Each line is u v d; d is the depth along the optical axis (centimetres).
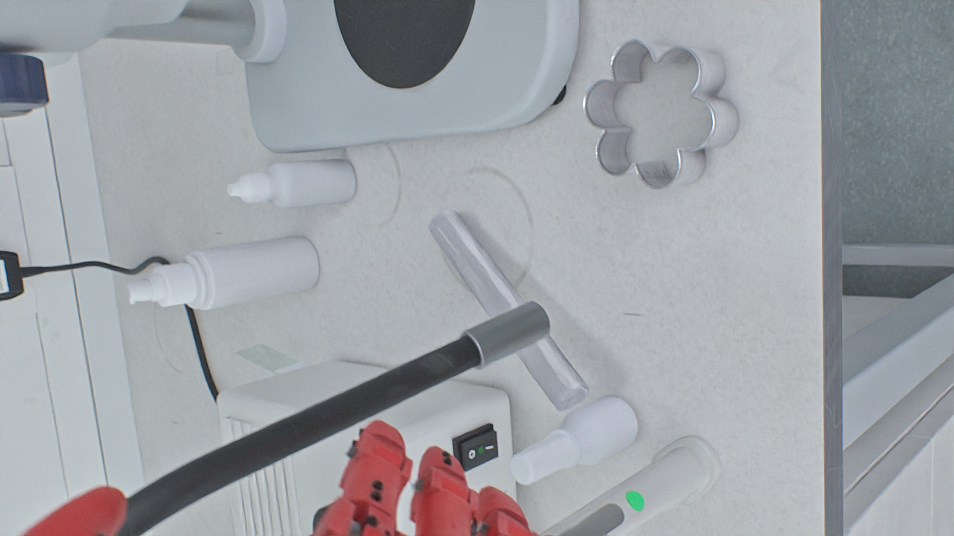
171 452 83.8
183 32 49.1
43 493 82.2
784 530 38.0
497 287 44.1
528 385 47.6
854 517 47.5
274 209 62.8
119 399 87.4
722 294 38.1
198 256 54.2
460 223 47.4
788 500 37.6
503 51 40.8
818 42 33.2
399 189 52.4
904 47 110.7
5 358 79.0
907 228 114.4
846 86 116.6
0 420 79.0
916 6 108.9
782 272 35.9
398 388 26.2
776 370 36.9
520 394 48.2
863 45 114.2
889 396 52.8
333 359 60.9
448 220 47.4
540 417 47.4
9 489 79.9
